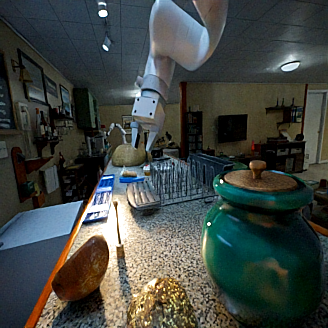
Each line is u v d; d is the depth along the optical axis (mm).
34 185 1864
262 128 5007
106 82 3752
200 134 4296
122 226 504
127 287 306
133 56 2544
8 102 1547
